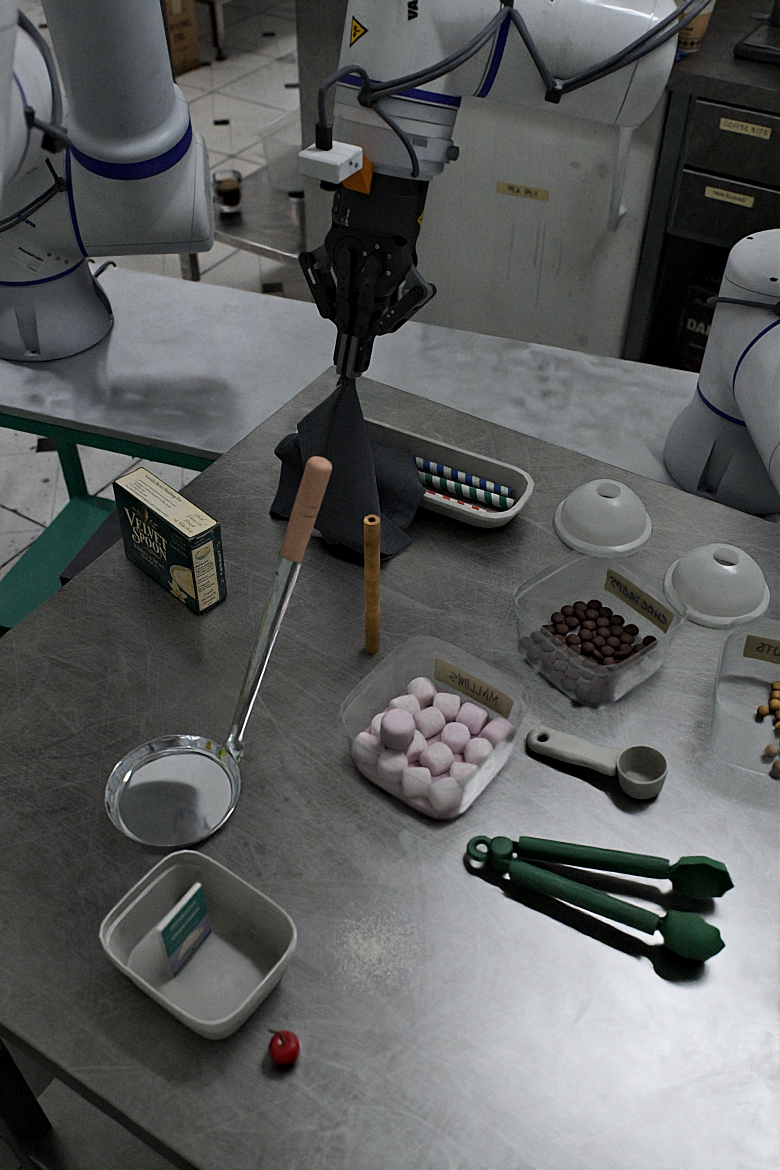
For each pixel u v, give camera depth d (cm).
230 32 475.2
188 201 141.3
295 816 80.0
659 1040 68.2
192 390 148.3
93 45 119.6
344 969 71.4
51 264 146.7
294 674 90.0
